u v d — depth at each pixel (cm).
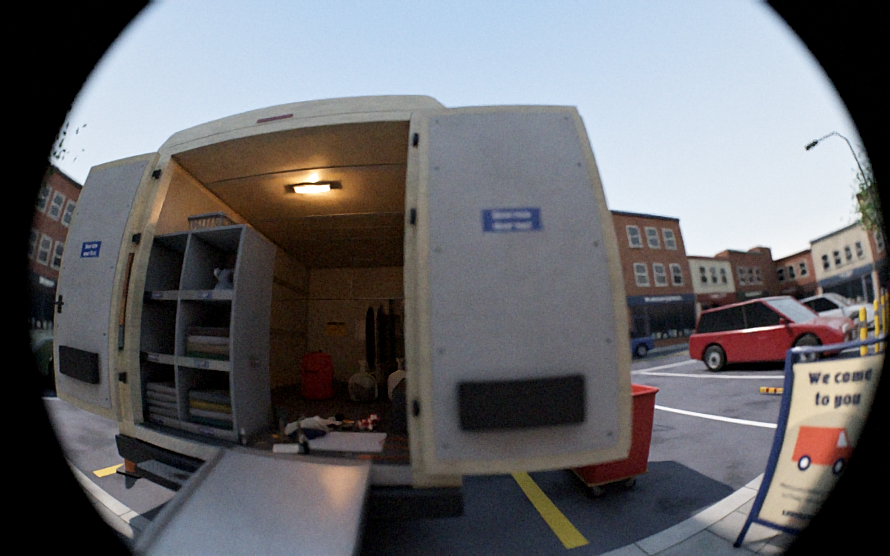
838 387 48.0
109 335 93.5
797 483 48.6
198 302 142.3
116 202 105.1
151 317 132.0
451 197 123.4
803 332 299.0
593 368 105.0
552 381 98.8
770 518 51.4
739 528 69.9
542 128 128.1
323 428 157.7
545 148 125.5
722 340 499.5
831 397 50.2
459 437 103.7
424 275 117.7
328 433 153.5
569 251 114.9
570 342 107.8
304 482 92.4
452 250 118.5
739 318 461.6
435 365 110.0
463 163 126.6
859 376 38.0
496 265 116.0
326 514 77.7
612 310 108.8
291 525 69.0
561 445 99.9
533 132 127.8
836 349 53.8
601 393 102.8
